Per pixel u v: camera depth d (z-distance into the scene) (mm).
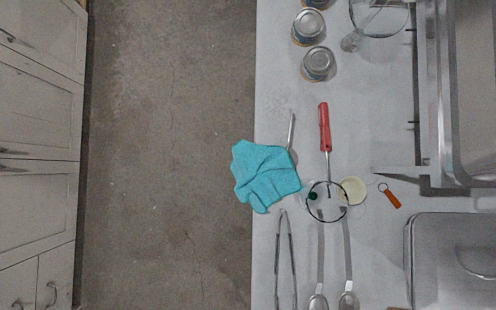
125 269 1345
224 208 1362
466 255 487
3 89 871
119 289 1340
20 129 939
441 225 496
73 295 1338
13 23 902
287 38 631
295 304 575
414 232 495
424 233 495
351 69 627
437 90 400
